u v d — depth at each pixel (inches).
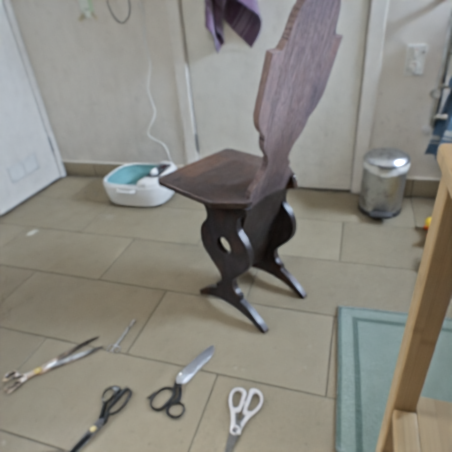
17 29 79.52
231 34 68.52
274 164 39.47
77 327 51.09
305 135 74.22
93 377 44.06
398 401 17.93
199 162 49.89
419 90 64.29
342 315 48.71
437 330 15.13
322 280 55.22
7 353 48.17
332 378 41.49
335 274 56.12
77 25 75.94
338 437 35.74
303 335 46.87
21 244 70.32
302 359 43.89
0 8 75.53
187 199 80.45
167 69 75.25
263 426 37.55
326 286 54.07
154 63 75.39
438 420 17.57
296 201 75.97
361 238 63.38
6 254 67.83
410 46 61.11
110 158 90.84
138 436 37.69
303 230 66.82
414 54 61.24
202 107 77.43
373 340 45.08
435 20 58.67
